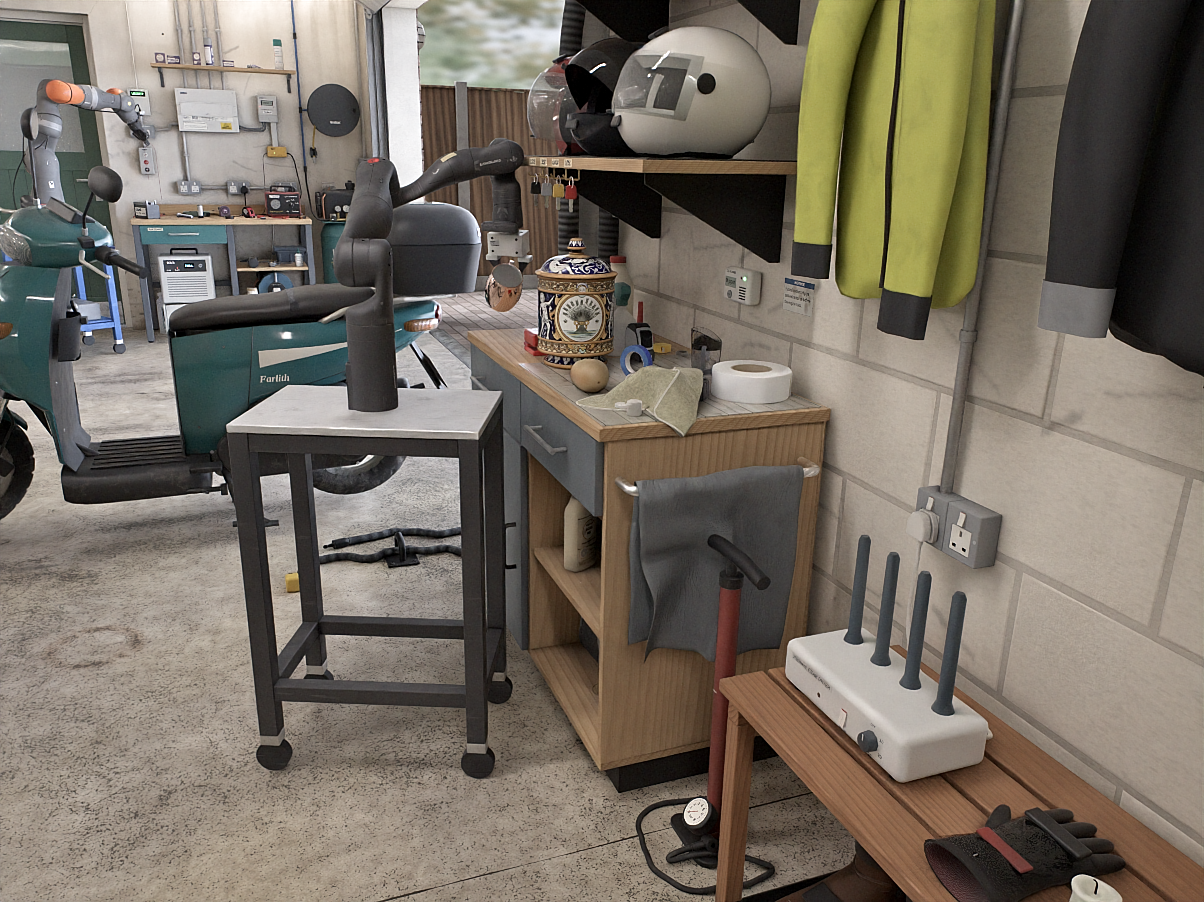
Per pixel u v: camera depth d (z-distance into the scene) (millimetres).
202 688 2289
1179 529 1168
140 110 5988
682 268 2386
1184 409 1145
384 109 6380
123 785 1939
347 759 2031
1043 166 1307
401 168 6467
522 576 2243
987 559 1452
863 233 1532
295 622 2615
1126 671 1259
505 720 2181
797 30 1814
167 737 2097
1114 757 1291
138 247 6110
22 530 3204
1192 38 992
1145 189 1060
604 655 1798
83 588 2794
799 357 1921
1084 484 1292
